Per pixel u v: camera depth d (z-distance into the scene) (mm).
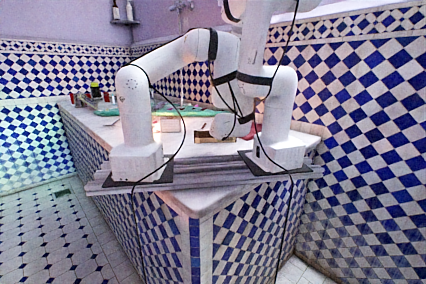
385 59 732
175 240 605
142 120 509
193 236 529
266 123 581
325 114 919
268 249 923
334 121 899
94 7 1905
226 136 624
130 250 1131
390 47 716
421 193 745
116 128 1087
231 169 627
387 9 701
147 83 504
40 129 1859
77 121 1316
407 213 789
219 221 572
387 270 890
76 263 1195
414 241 796
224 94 566
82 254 1251
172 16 1620
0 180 1773
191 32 491
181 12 1531
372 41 747
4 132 1707
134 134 513
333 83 867
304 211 1120
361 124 827
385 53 729
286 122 562
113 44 2079
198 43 489
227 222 604
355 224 940
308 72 931
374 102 781
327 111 910
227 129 598
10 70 1632
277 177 585
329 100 894
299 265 1178
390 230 844
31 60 1697
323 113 924
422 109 693
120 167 508
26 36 1656
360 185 884
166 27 1714
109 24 2021
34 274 1135
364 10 744
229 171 583
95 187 515
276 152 539
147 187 538
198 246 541
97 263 1195
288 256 1198
